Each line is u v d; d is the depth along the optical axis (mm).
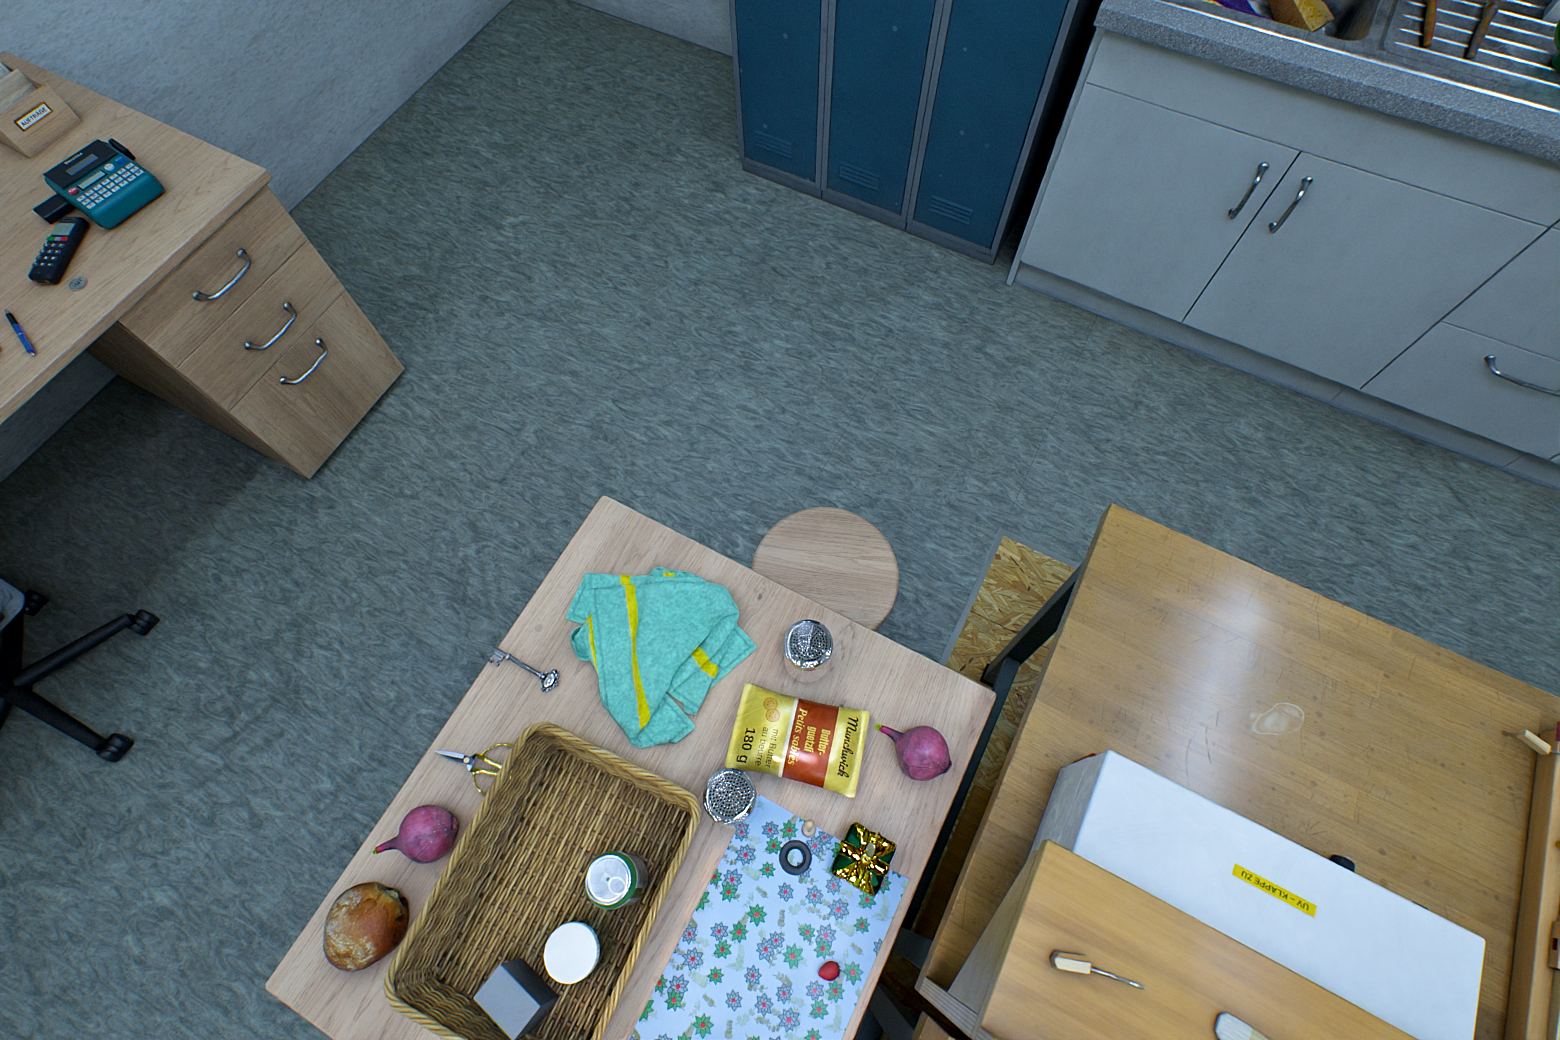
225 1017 1634
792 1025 985
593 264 2477
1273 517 2076
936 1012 1617
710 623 1185
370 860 1075
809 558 1568
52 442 2230
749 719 1116
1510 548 2029
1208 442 2174
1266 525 2066
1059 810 917
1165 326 2281
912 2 1878
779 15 2080
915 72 2024
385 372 2216
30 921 1716
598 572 1248
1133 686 1040
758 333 2353
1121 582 1102
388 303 2424
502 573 2042
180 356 1665
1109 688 1040
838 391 2262
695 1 2772
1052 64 1837
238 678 1935
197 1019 1633
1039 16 1763
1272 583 1098
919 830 1081
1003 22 1813
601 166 2659
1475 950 762
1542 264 1610
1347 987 750
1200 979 641
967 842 1516
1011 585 2008
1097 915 661
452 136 2733
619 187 2616
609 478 2155
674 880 1059
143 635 1965
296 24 2362
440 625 1985
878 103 2155
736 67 2288
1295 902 780
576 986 1003
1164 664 1052
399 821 1095
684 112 2765
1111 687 1040
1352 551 2032
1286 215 1730
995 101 1982
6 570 2066
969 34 1874
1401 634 1064
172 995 1652
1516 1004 874
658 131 2727
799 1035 981
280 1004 1642
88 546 2092
